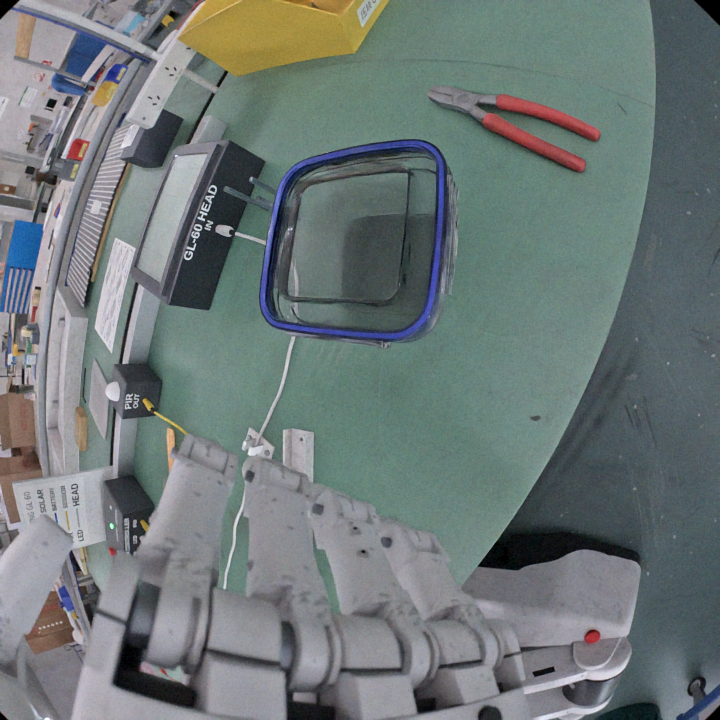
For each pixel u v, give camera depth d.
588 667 0.395
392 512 0.300
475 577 0.714
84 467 0.795
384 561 0.067
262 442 0.375
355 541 0.070
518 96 0.230
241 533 0.406
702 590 0.534
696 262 0.629
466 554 0.263
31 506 0.391
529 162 0.233
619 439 0.778
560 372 0.231
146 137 0.477
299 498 0.074
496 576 0.702
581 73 0.193
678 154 0.603
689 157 0.581
